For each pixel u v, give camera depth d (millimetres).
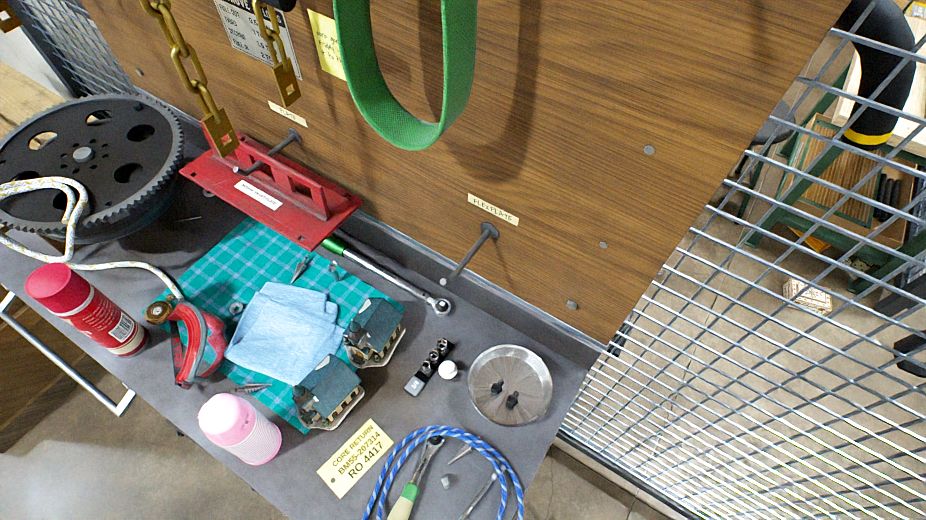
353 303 988
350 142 806
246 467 823
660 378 1803
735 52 390
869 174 514
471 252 730
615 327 766
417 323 971
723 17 377
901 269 569
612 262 658
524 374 907
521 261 779
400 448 839
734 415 1735
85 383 949
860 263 2051
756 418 1731
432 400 890
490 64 533
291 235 836
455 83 462
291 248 1057
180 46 519
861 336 663
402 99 656
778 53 374
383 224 953
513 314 926
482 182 689
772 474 1632
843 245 1903
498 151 625
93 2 959
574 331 842
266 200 877
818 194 1962
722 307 1966
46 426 1673
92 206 865
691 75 422
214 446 840
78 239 897
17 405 1583
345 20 475
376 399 889
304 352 911
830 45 2929
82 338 942
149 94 1139
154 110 1000
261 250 1052
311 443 846
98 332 831
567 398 896
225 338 918
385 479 817
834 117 1582
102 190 885
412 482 799
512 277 830
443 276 975
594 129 518
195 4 766
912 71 479
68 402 1717
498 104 568
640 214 569
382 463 831
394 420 869
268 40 621
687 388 1785
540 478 1613
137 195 875
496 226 748
